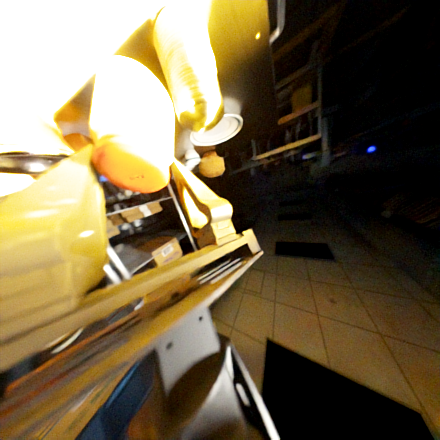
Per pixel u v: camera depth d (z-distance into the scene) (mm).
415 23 1049
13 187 277
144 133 70
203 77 123
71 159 57
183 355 50
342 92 1925
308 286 1987
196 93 123
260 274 2483
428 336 1199
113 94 67
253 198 8092
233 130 380
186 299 57
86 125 212
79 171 56
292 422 952
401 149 2100
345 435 860
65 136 220
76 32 106
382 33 1052
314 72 1074
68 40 109
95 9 97
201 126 159
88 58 125
